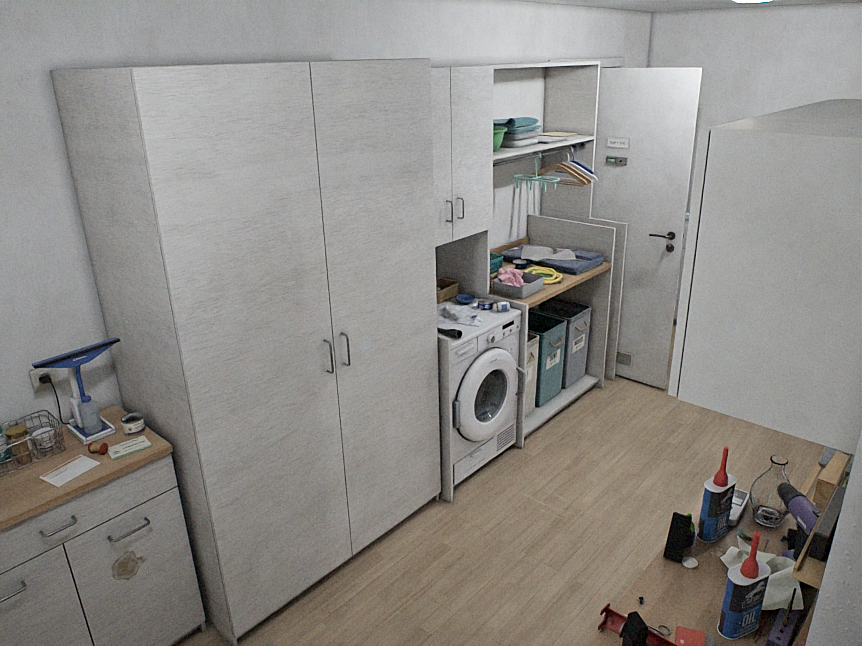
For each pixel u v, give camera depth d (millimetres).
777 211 908
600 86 4031
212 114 1932
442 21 3386
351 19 2953
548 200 4430
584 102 4050
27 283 2196
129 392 2454
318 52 2861
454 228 3216
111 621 2243
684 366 1070
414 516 3219
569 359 4185
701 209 985
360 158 2402
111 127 1912
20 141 2084
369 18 3028
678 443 3761
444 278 3732
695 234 997
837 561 810
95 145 2024
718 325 1012
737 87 4826
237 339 2179
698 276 1011
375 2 3032
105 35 2201
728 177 939
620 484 3418
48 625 2073
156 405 2306
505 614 2637
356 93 2319
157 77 1786
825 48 4385
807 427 965
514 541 3036
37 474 2098
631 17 4845
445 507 3278
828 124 969
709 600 1555
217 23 2488
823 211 869
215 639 2548
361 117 2361
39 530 1985
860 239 850
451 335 3125
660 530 3079
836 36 4323
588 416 4067
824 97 4473
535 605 2677
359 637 2547
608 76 3978
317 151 2251
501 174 4072
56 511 2013
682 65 5041
